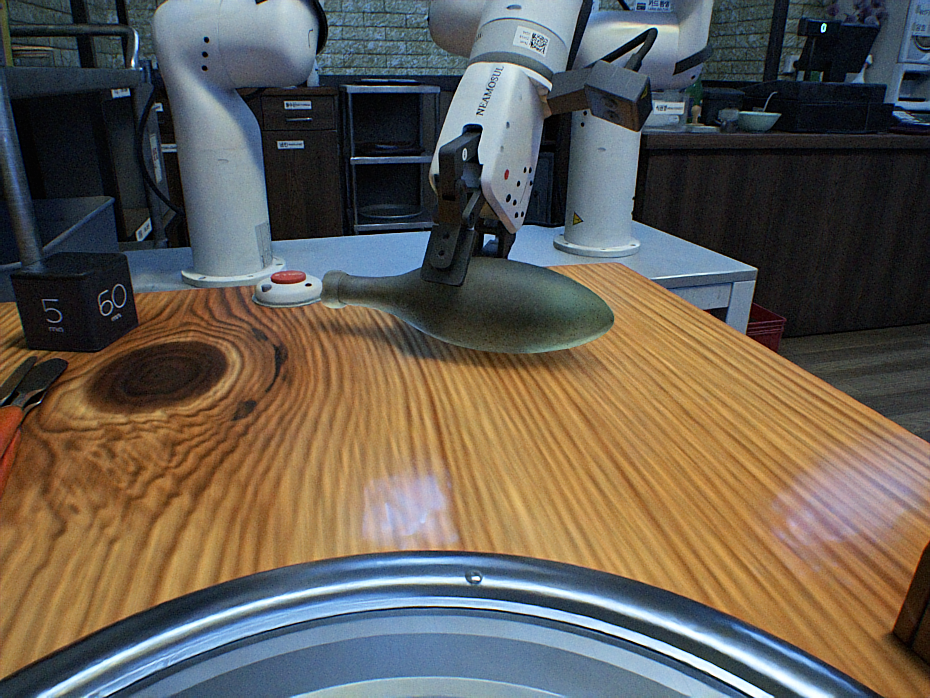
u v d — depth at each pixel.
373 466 0.335
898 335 2.460
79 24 1.263
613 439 0.362
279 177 3.058
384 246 0.931
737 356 0.471
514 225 0.503
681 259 0.883
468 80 0.457
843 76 2.163
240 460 0.339
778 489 0.319
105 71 1.032
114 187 1.543
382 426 0.374
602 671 0.214
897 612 0.243
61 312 0.455
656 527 0.291
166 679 0.207
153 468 0.330
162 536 0.282
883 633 0.234
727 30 3.535
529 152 0.489
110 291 0.477
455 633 0.229
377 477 0.326
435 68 3.507
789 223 2.218
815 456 0.347
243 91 2.868
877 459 0.344
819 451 0.351
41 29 1.245
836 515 0.299
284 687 0.207
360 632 0.228
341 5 3.274
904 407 1.912
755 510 0.303
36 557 0.267
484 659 0.218
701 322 0.536
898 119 2.521
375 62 3.414
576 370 0.447
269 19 0.645
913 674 0.216
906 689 0.211
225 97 0.703
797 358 2.247
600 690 0.207
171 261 0.851
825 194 2.210
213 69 0.672
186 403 0.396
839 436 0.366
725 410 0.395
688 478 0.327
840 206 2.245
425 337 0.500
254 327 0.516
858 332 2.485
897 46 2.750
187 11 0.652
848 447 0.355
